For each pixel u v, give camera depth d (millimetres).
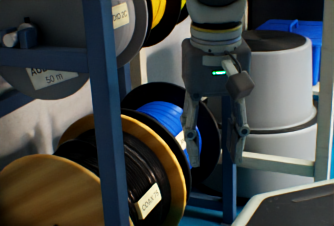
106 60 699
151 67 1592
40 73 810
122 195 782
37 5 770
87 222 873
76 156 920
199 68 666
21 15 787
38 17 777
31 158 869
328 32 1166
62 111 1200
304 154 1421
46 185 880
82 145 961
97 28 686
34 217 914
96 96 724
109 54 705
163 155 1004
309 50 1424
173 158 999
